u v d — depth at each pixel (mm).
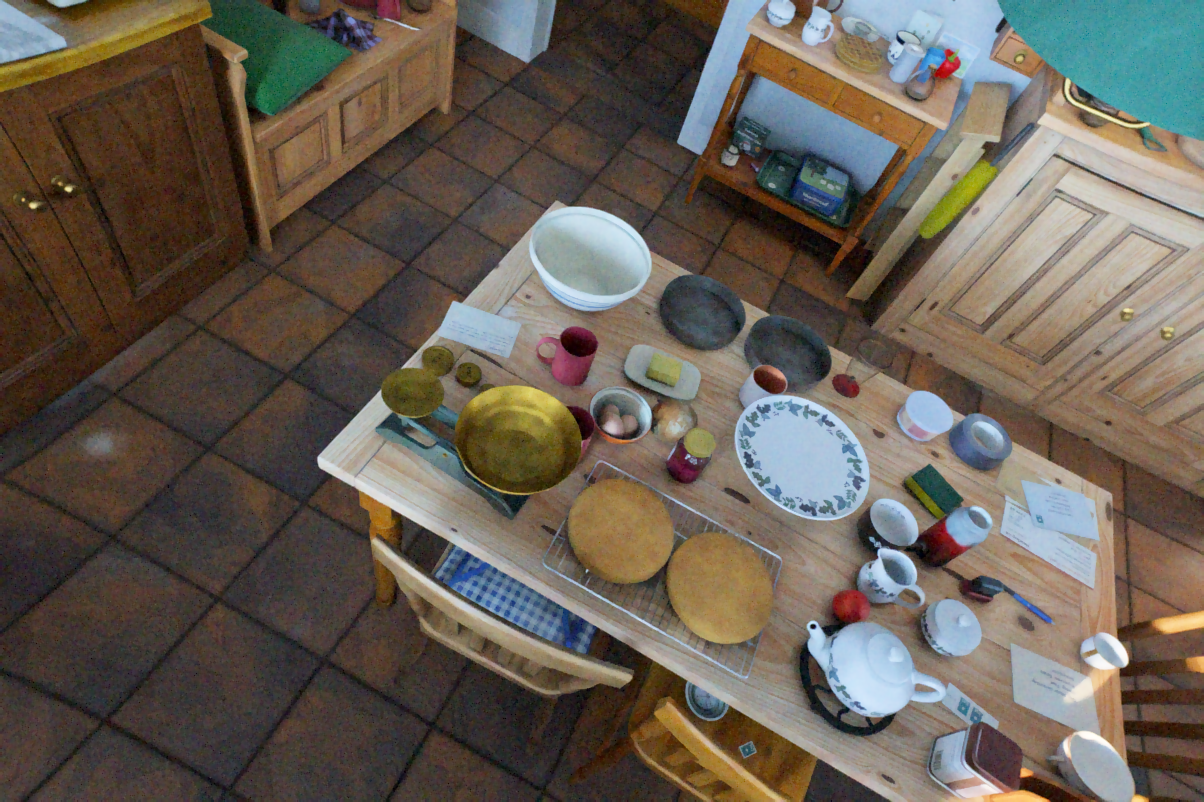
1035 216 2423
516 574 1211
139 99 1696
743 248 3082
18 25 1449
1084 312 2578
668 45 3901
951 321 2810
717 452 1450
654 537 1238
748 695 1181
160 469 1915
